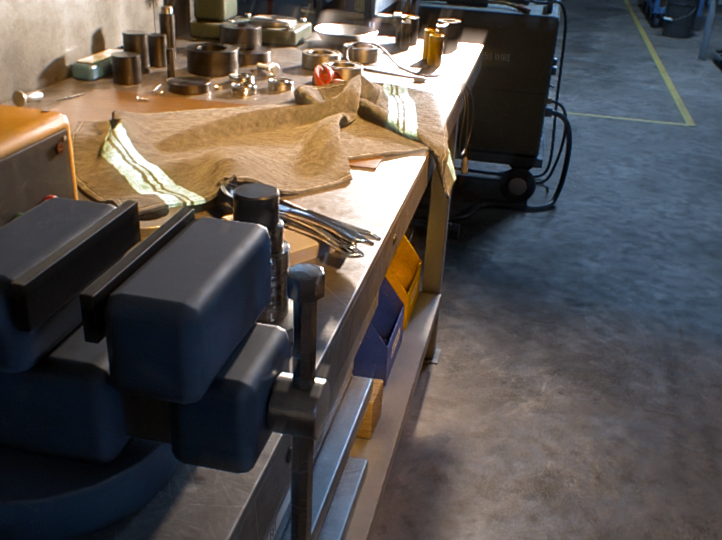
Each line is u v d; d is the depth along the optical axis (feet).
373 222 3.088
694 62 21.676
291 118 4.084
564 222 10.943
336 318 2.407
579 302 8.857
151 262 1.462
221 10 6.203
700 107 17.166
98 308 1.348
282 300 2.270
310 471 1.640
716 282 9.476
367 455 5.227
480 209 11.242
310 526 1.710
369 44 5.817
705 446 6.658
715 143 14.747
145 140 3.771
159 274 1.414
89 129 3.906
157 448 1.661
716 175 13.075
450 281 9.171
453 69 5.655
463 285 9.096
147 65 5.084
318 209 3.181
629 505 5.977
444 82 5.279
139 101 4.465
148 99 4.512
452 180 4.064
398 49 6.218
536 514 5.844
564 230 10.689
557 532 5.692
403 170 3.654
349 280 2.636
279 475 1.921
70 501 1.535
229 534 1.607
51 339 1.504
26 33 4.480
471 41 10.826
